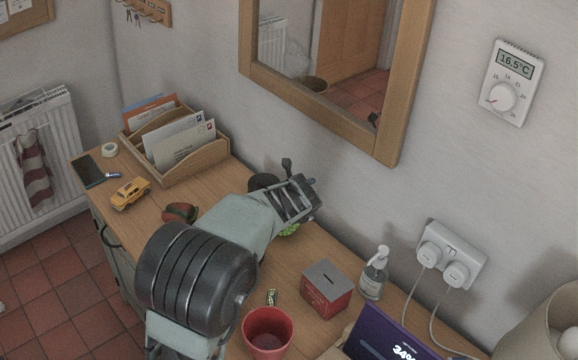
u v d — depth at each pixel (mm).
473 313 935
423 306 1059
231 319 498
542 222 718
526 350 594
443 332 970
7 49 1517
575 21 535
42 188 1746
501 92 649
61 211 1990
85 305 1796
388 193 996
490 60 660
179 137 1303
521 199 738
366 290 1020
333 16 884
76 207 2192
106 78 1973
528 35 609
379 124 899
